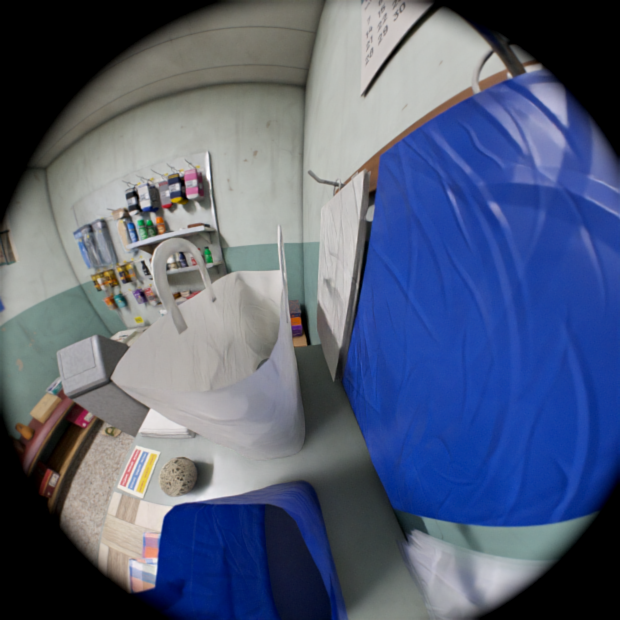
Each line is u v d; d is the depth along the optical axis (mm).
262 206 799
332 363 264
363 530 107
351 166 182
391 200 74
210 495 126
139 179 377
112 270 560
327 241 228
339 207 158
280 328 112
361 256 144
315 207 488
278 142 574
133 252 601
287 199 815
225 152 522
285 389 122
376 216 94
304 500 84
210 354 184
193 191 527
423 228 58
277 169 681
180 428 195
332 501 149
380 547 81
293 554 76
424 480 55
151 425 175
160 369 90
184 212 632
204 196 627
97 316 644
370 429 131
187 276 869
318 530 63
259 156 601
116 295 648
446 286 53
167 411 62
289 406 135
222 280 244
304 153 613
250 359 379
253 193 732
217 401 62
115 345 442
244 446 132
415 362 75
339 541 95
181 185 507
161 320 100
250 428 94
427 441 60
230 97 302
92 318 588
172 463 123
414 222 63
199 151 460
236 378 263
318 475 186
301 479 179
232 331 283
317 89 219
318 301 349
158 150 340
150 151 317
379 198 85
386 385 105
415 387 74
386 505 136
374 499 147
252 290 325
